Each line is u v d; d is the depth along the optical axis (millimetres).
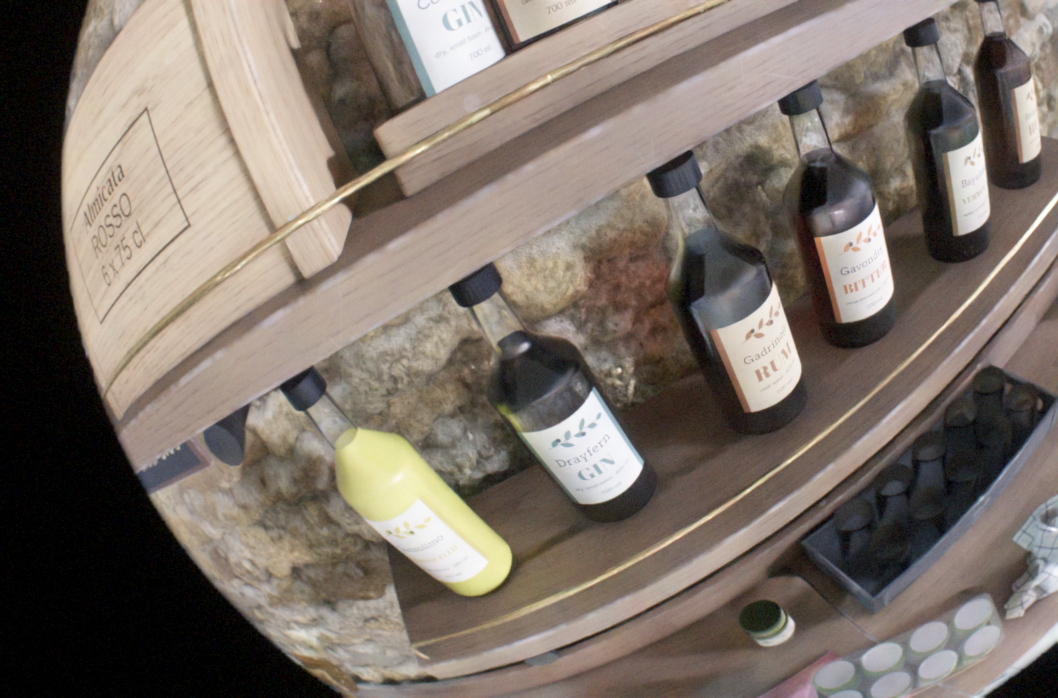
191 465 353
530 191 279
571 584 395
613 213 588
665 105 301
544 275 562
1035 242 549
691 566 388
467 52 329
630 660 674
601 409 429
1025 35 872
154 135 201
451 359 564
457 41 324
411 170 313
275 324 230
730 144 649
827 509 786
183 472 345
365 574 516
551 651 359
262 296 250
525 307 560
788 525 831
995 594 523
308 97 340
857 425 458
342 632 506
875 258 508
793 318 631
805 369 551
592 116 311
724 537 402
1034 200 613
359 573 516
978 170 543
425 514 359
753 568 747
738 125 657
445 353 536
